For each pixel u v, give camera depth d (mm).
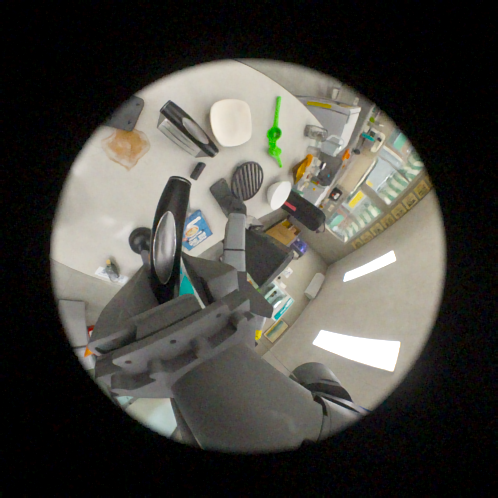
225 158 223
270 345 1922
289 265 3045
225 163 239
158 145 86
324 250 3066
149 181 133
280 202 587
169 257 65
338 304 1431
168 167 144
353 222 1752
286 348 1551
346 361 460
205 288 53
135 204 140
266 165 340
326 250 2991
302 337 1523
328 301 1804
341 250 2469
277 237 2856
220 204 355
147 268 66
